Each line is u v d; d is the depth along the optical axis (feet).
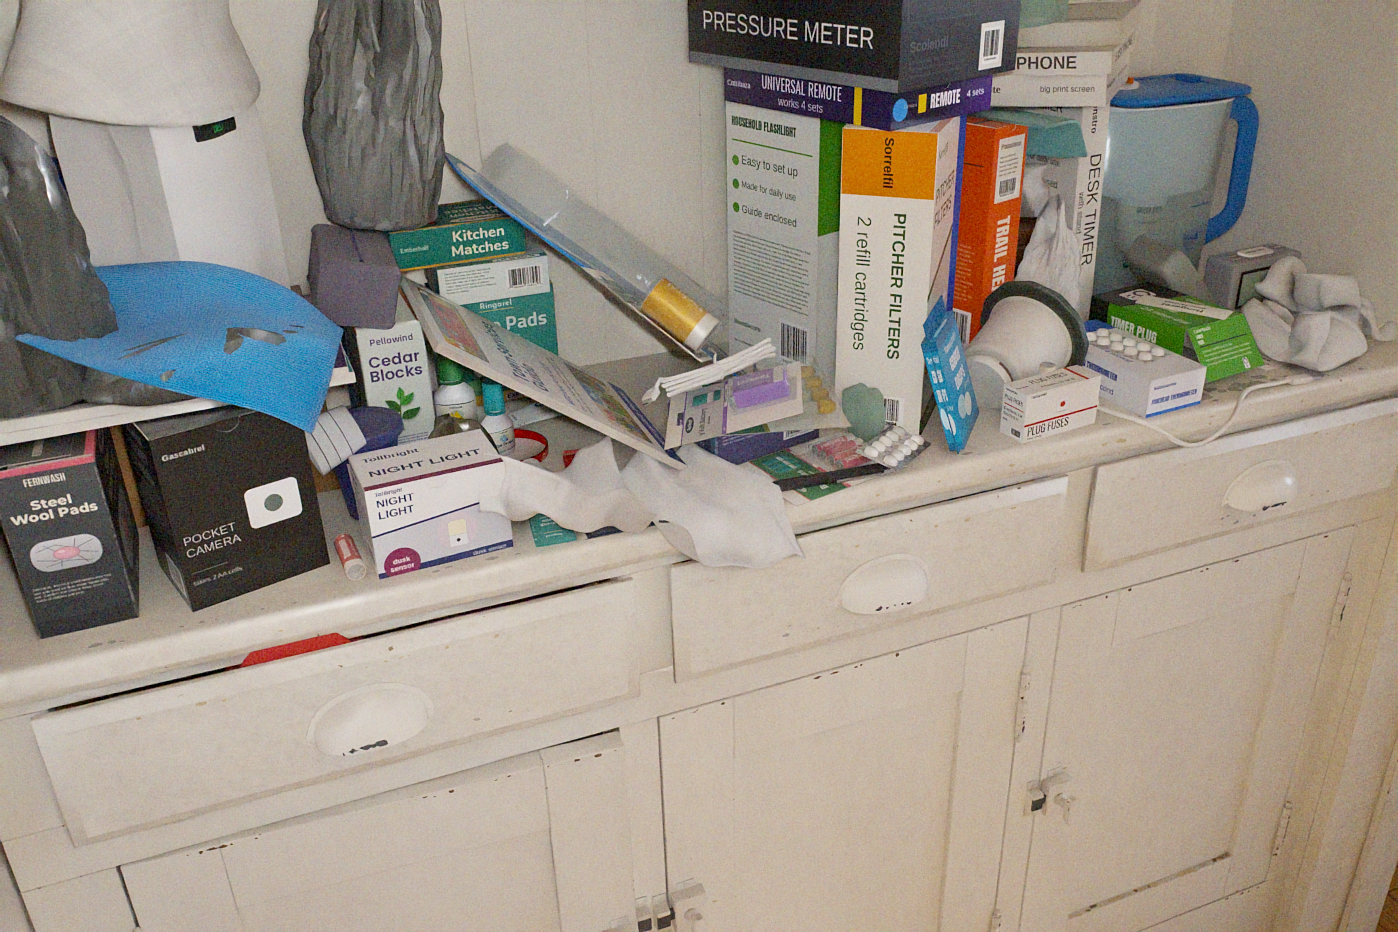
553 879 3.455
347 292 2.936
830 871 4.002
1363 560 4.390
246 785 2.878
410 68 3.063
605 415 3.228
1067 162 3.959
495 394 3.317
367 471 2.812
